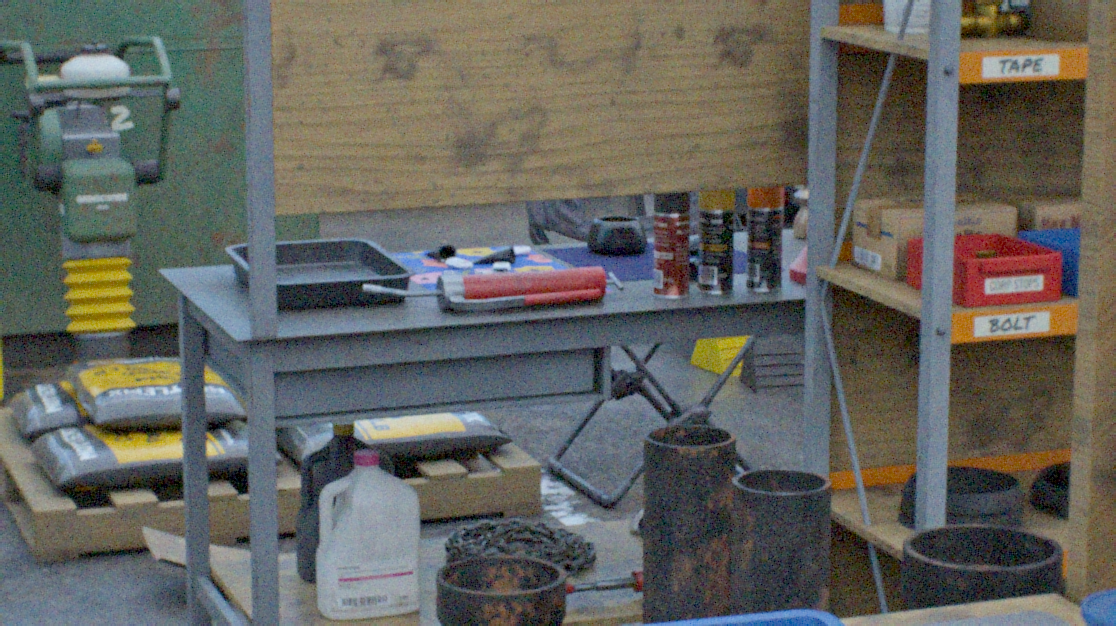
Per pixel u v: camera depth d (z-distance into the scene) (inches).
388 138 169.74
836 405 176.59
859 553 179.40
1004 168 177.48
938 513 160.26
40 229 308.42
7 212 306.72
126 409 245.45
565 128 173.74
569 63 172.96
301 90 167.17
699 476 163.61
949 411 179.65
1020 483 178.89
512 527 198.03
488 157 172.30
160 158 284.47
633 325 179.70
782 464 268.75
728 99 177.32
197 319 187.70
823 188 171.62
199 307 179.05
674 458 163.55
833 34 167.65
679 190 177.38
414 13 168.72
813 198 172.00
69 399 259.96
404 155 170.32
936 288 157.21
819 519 153.80
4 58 298.42
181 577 231.22
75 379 257.62
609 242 196.77
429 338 174.84
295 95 167.10
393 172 170.29
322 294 178.25
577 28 172.68
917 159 175.10
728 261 183.15
